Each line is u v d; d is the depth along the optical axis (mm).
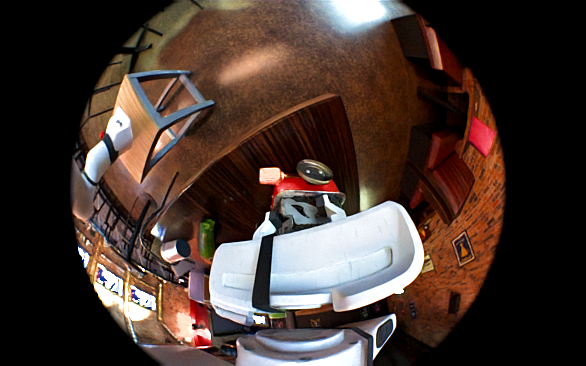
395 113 771
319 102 125
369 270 59
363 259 67
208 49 322
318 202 138
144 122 171
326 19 221
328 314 4588
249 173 180
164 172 877
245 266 96
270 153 164
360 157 1104
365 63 486
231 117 741
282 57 498
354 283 55
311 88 673
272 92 672
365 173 1255
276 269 86
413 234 51
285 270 83
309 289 66
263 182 145
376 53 381
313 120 140
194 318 2724
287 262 88
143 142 213
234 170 172
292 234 108
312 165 173
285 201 154
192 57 316
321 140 159
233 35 295
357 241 77
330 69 567
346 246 79
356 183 223
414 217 1396
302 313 5121
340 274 66
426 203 1614
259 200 219
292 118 136
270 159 170
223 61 438
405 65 350
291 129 145
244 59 468
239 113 734
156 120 208
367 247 70
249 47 405
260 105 723
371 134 939
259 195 211
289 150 164
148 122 181
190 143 785
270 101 714
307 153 171
